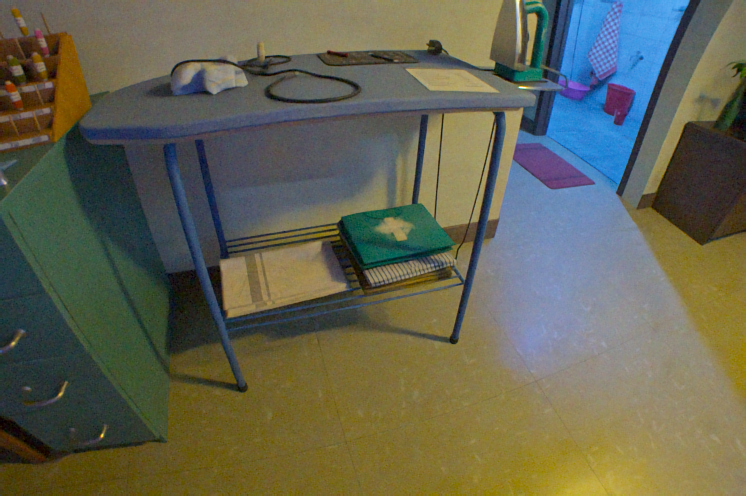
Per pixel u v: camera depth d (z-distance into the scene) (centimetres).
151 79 84.2
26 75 60.8
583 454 87.9
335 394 106.6
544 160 231.0
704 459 83.2
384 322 128.3
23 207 47.8
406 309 132.9
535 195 196.5
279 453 91.7
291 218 132.5
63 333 57.7
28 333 55.3
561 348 117.6
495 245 161.6
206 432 94.9
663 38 277.2
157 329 107.2
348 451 92.8
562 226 173.9
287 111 60.4
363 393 106.9
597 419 95.8
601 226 174.7
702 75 143.3
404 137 125.3
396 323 127.9
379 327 126.6
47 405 67.8
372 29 100.7
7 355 56.8
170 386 105.6
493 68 98.5
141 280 101.0
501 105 70.3
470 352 118.0
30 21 72.9
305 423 99.0
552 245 161.9
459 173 140.6
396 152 128.0
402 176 134.6
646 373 106.6
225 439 93.8
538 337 121.8
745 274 144.7
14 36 73.5
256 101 63.2
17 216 46.1
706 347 112.9
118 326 78.7
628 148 262.3
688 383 102.0
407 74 78.7
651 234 170.1
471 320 128.7
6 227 43.6
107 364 68.6
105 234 79.9
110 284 78.6
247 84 72.9
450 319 129.2
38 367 60.6
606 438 90.7
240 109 59.9
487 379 109.8
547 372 110.5
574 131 281.0
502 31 82.5
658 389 101.4
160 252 125.1
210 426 96.5
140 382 84.2
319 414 101.3
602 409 98.2
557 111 321.3
